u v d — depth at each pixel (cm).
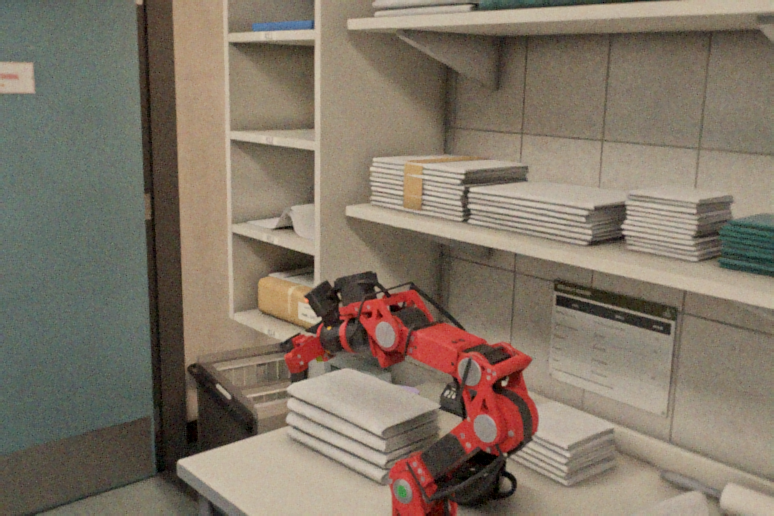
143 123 311.9
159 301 327.9
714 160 143.2
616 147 157.4
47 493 306.4
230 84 190.9
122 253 309.8
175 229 327.1
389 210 165.3
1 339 285.8
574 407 172.8
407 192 162.5
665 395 155.8
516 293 180.9
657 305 154.7
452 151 190.0
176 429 343.3
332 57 165.7
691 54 143.9
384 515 137.1
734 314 144.0
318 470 152.2
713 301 146.6
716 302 146.2
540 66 168.4
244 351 352.8
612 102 156.9
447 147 191.0
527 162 174.0
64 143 288.5
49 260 292.1
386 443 145.9
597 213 134.3
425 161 161.4
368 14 169.8
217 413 328.2
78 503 313.9
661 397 156.5
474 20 137.8
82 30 285.9
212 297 362.6
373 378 166.7
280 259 208.9
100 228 302.5
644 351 158.0
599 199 138.1
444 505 120.1
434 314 198.8
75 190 293.9
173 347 335.7
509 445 105.7
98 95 293.5
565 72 164.0
